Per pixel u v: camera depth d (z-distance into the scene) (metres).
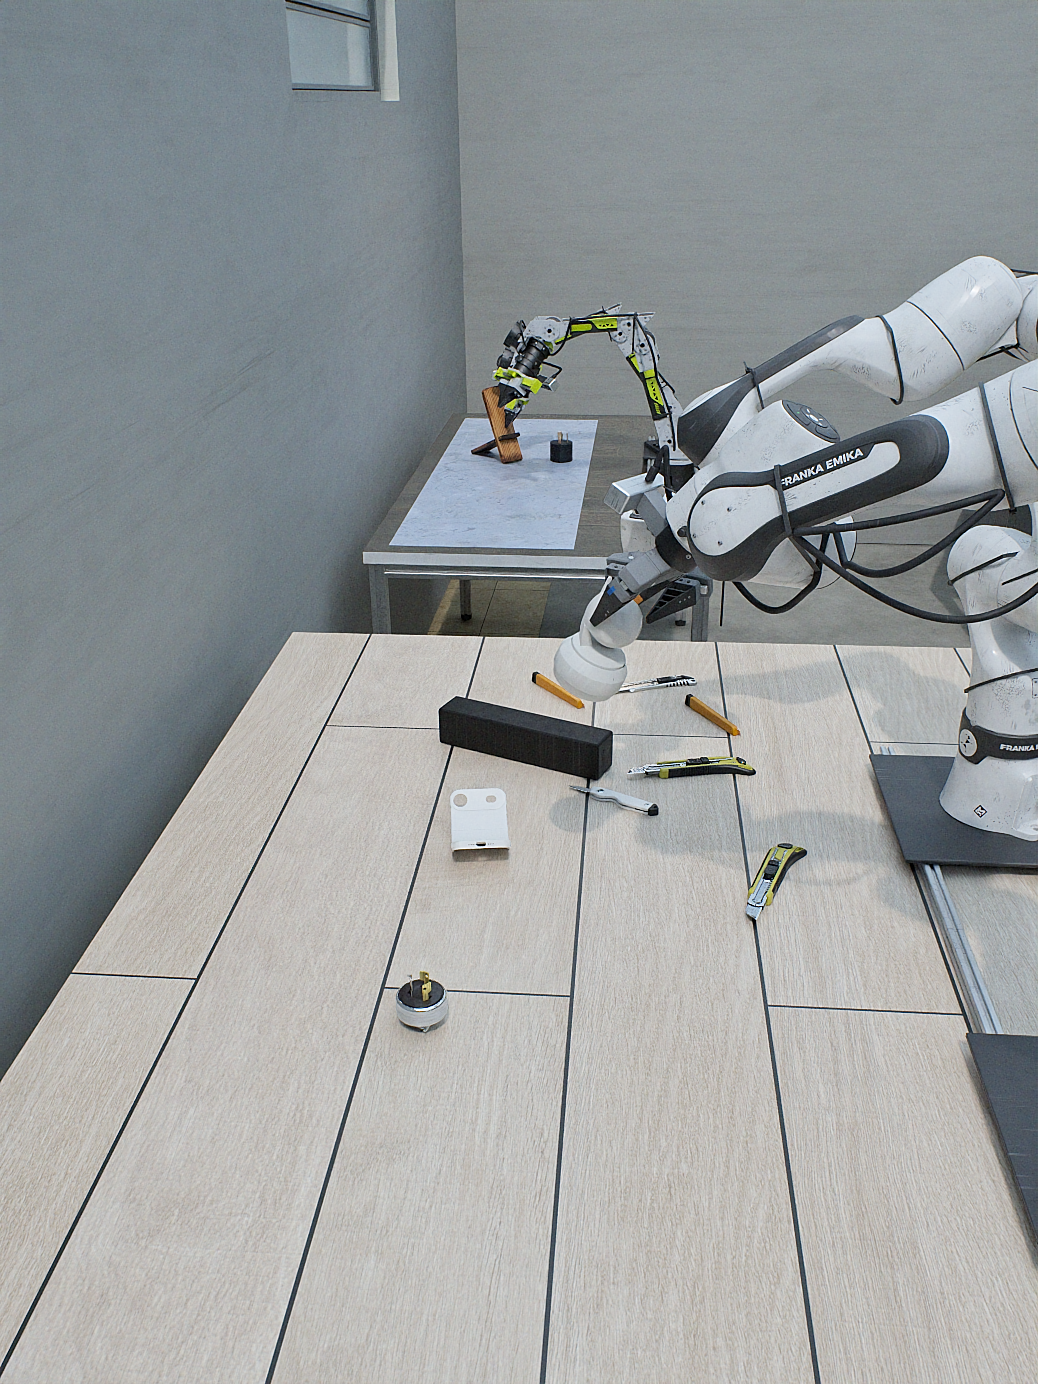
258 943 1.533
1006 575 1.585
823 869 1.668
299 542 2.836
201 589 2.221
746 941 1.527
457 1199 1.173
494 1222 1.149
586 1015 1.407
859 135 4.745
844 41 4.617
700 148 4.818
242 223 2.373
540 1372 1.013
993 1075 1.277
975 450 1.020
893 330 1.466
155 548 2.007
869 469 1.053
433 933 1.548
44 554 1.638
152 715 2.018
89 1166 1.214
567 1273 1.098
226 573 2.350
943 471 1.028
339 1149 1.231
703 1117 1.264
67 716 1.719
